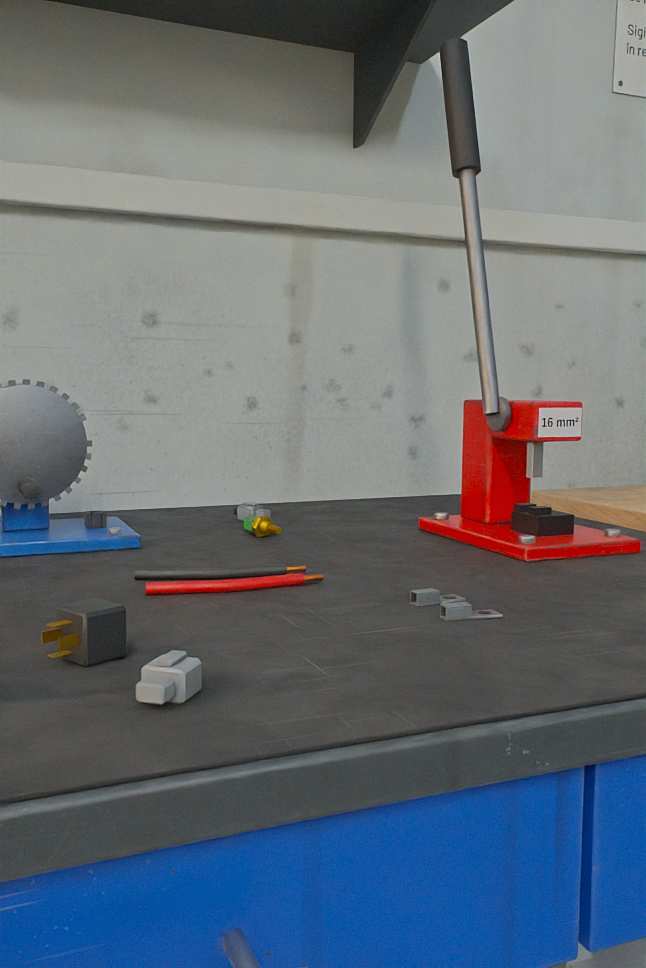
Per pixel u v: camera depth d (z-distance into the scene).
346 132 1.074
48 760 0.337
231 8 0.942
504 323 1.190
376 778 0.360
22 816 0.307
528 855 0.433
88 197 0.947
